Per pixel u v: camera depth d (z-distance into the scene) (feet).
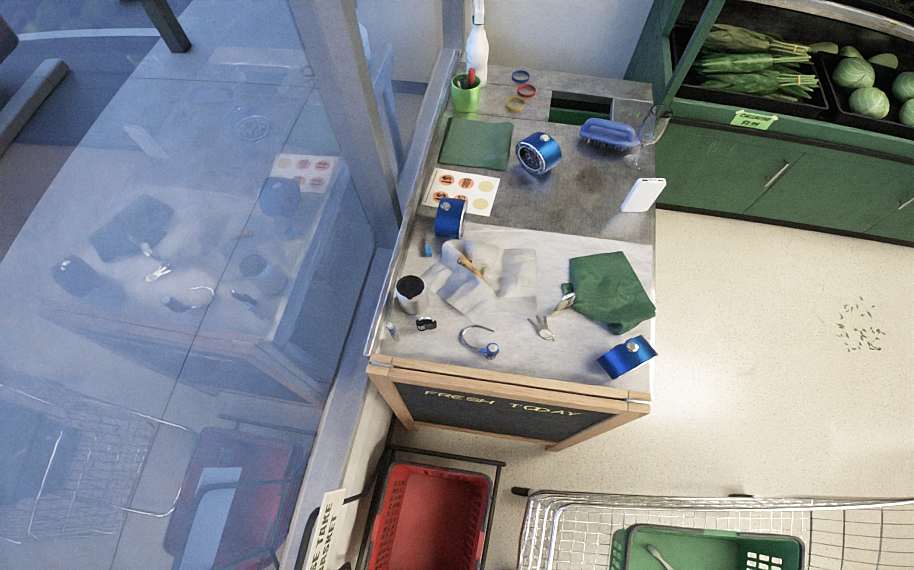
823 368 6.206
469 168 4.214
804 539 5.205
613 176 4.170
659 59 5.447
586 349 3.443
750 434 5.826
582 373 3.362
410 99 4.670
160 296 6.747
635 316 3.477
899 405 5.929
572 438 4.485
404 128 4.652
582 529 5.358
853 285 6.788
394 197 4.158
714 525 5.335
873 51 5.894
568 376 3.353
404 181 5.082
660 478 5.609
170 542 5.245
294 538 3.429
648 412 3.017
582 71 7.497
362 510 4.795
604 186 4.120
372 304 4.653
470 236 3.886
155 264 6.991
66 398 6.035
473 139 4.345
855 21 4.525
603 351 3.436
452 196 4.072
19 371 6.195
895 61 5.621
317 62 2.667
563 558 5.212
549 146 3.888
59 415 5.924
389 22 3.513
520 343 3.466
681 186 6.628
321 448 3.794
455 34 6.305
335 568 3.953
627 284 3.673
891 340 6.372
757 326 6.504
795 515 5.345
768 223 7.258
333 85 2.735
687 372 6.217
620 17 6.425
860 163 5.471
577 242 3.856
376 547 4.177
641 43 6.490
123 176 7.785
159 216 7.392
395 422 5.938
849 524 5.250
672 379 6.176
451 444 5.821
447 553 4.690
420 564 4.640
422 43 4.702
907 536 5.092
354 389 4.376
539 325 3.529
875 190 5.879
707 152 5.865
